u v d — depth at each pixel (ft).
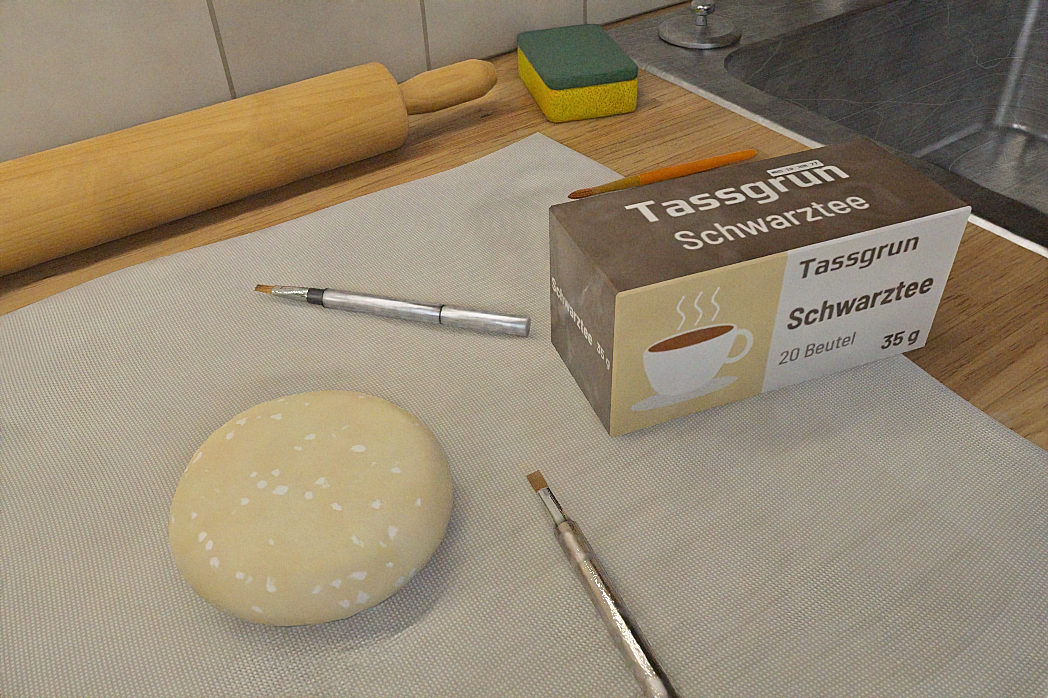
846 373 1.282
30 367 1.356
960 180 1.693
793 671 0.925
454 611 0.995
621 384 1.134
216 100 1.910
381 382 1.302
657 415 1.198
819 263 1.125
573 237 1.140
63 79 1.716
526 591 1.012
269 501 0.990
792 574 1.018
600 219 1.169
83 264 1.579
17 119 1.706
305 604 0.934
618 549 1.054
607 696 0.910
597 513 1.097
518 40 2.095
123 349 1.383
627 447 1.183
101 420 1.258
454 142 1.906
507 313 1.372
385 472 1.020
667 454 1.171
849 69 2.537
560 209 1.192
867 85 2.622
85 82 1.741
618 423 1.179
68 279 1.544
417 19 2.084
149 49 1.777
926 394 1.242
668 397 1.183
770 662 0.934
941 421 1.200
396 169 1.819
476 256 1.555
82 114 1.769
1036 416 1.206
